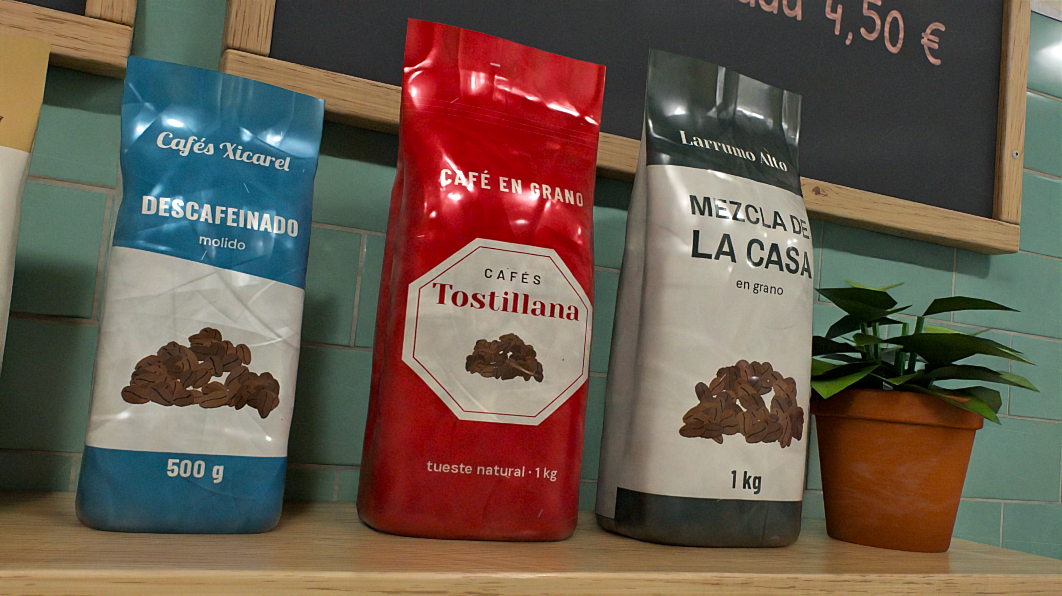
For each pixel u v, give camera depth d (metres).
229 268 0.463
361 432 0.629
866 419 0.630
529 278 0.524
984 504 0.869
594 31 0.693
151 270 0.449
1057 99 0.932
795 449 0.593
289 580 0.389
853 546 0.626
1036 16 0.923
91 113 0.567
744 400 0.573
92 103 0.568
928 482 0.623
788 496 0.588
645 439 0.562
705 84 0.612
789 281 0.593
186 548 0.418
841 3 0.793
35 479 0.548
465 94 0.548
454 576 0.419
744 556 0.541
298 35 0.602
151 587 0.367
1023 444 0.893
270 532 0.477
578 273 0.539
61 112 0.561
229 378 0.461
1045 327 0.911
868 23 0.805
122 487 0.439
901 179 0.814
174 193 0.458
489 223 0.517
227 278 0.462
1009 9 0.870
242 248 0.466
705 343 0.562
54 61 0.548
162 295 0.449
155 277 0.449
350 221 0.631
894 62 0.816
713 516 0.559
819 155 0.777
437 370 0.504
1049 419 0.909
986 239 0.842
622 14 0.703
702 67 0.611
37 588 0.351
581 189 0.554
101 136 0.569
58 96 0.560
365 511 0.513
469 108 0.545
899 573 0.532
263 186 0.484
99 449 0.440
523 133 0.555
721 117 0.618
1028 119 0.912
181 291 0.452
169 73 0.478
